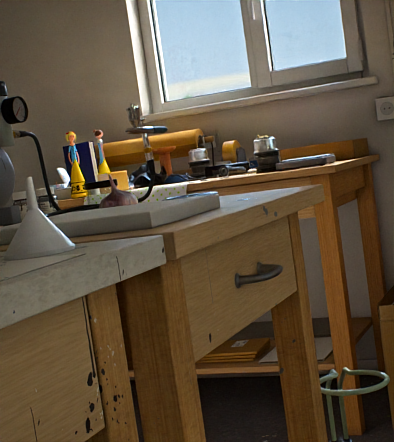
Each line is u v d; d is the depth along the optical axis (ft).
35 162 12.809
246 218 3.565
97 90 12.249
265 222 3.791
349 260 11.156
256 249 4.057
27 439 2.234
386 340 8.837
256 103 11.239
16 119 4.338
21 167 12.916
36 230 2.655
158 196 9.254
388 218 10.889
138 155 11.565
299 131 11.187
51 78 12.514
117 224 3.191
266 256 4.184
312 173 8.637
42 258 2.495
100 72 12.193
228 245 3.721
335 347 8.887
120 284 3.164
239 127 11.498
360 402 8.978
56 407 2.372
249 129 11.447
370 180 10.617
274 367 9.179
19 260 2.538
